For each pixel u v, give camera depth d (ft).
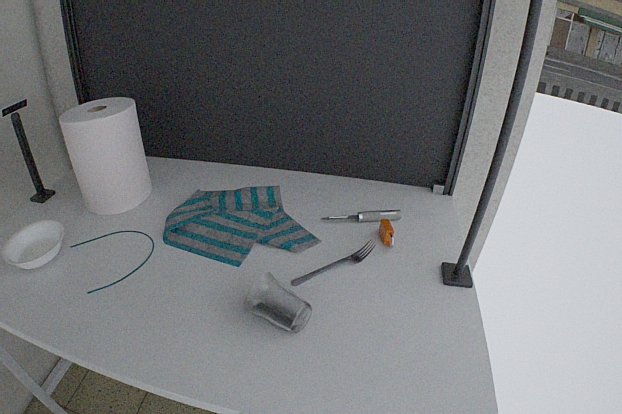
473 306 2.007
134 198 2.730
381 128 2.968
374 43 2.570
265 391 1.540
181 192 2.987
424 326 1.887
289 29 2.623
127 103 2.526
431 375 1.622
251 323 1.878
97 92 3.242
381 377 1.620
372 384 1.587
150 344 1.706
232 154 3.393
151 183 3.023
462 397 1.508
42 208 2.705
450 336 1.824
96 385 3.744
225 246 2.390
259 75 2.892
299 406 1.484
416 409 1.469
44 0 2.783
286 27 2.617
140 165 2.710
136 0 2.634
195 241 2.422
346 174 3.290
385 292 2.106
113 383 3.810
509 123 1.574
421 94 2.728
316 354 1.729
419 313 1.967
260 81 2.922
